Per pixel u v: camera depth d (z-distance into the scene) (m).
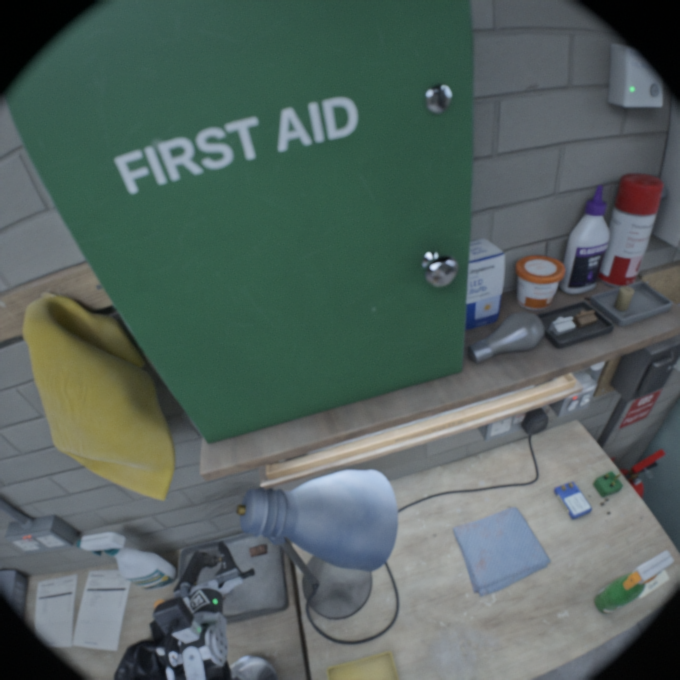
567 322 0.508
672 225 0.538
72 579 0.901
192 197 0.287
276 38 0.232
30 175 0.362
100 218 0.279
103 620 0.809
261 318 0.372
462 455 0.929
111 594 0.862
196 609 0.528
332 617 0.698
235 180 0.286
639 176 0.486
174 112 0.247
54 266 0.431
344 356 0.428
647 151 0.499
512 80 0.409
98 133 0.242
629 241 0.517
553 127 0.454
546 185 0.507
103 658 0.734
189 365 0.389
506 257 0.573
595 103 0.441
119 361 0.461
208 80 0.239
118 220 0.284
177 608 0.459
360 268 0.360
